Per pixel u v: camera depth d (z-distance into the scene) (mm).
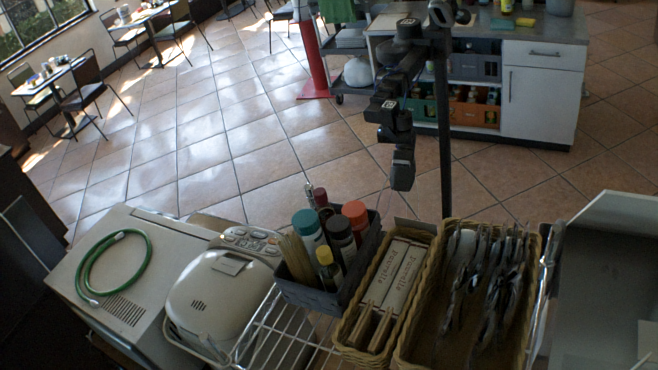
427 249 685
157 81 4816
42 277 1164
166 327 845
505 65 2143
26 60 4443
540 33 1952
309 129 3155
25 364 1111
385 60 1299
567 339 548
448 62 2380
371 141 2864
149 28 5083
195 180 2975
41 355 1167
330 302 638
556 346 546
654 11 3689
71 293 945
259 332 754
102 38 5401
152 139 3646
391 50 1298
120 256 1016
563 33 1909
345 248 672
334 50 2936
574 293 603
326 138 3012
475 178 2364
